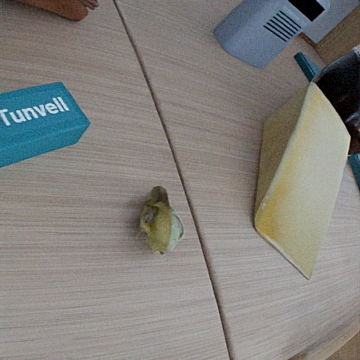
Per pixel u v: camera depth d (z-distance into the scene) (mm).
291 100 235
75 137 156
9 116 134
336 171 224
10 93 140
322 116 220
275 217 200
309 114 214
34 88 147
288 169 204
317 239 212
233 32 276
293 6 230
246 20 262
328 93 272
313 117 215
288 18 246
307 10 231
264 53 292
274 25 257
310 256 208
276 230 200
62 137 148
